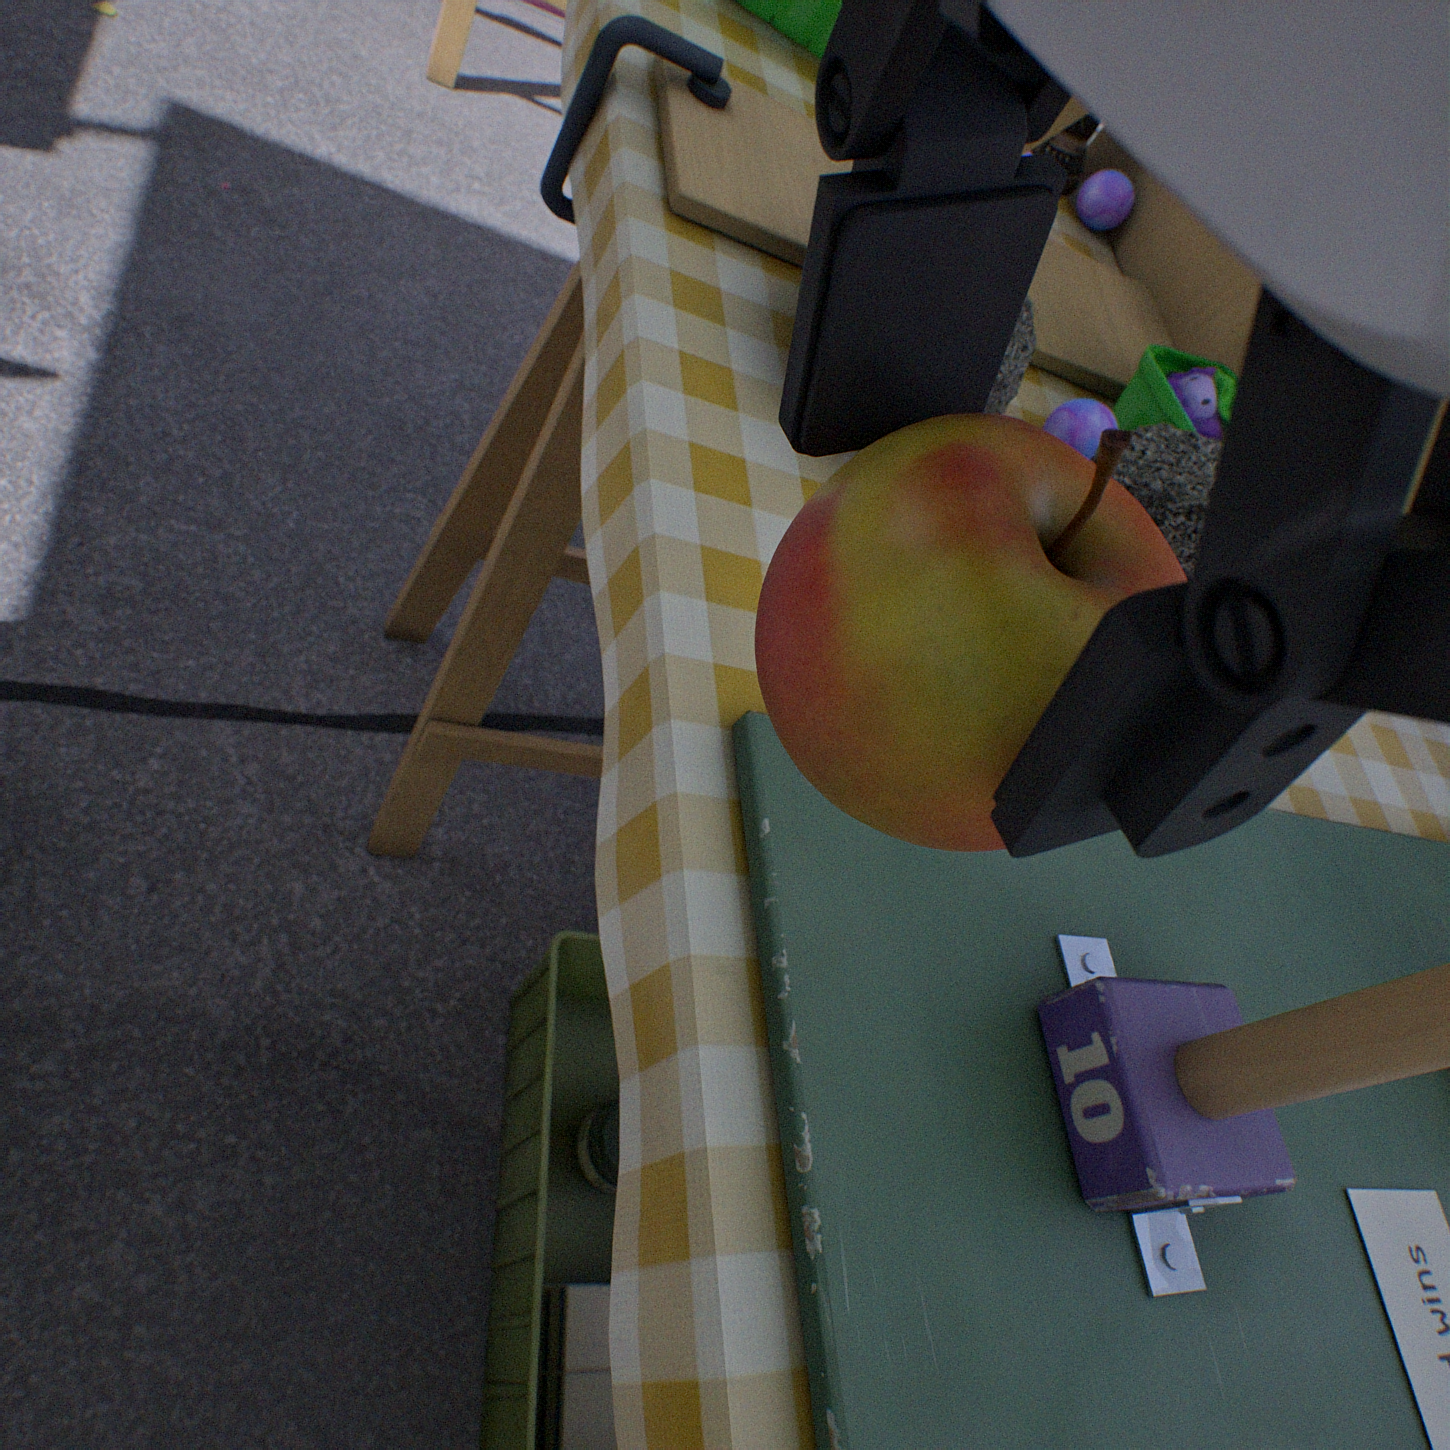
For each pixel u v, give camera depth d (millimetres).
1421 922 457
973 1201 280
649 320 420
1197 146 66
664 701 331
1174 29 64
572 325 718
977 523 123
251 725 1034
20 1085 808
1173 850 113
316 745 1056
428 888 1040
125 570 1048
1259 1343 303
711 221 469
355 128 1547
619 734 353
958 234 130
